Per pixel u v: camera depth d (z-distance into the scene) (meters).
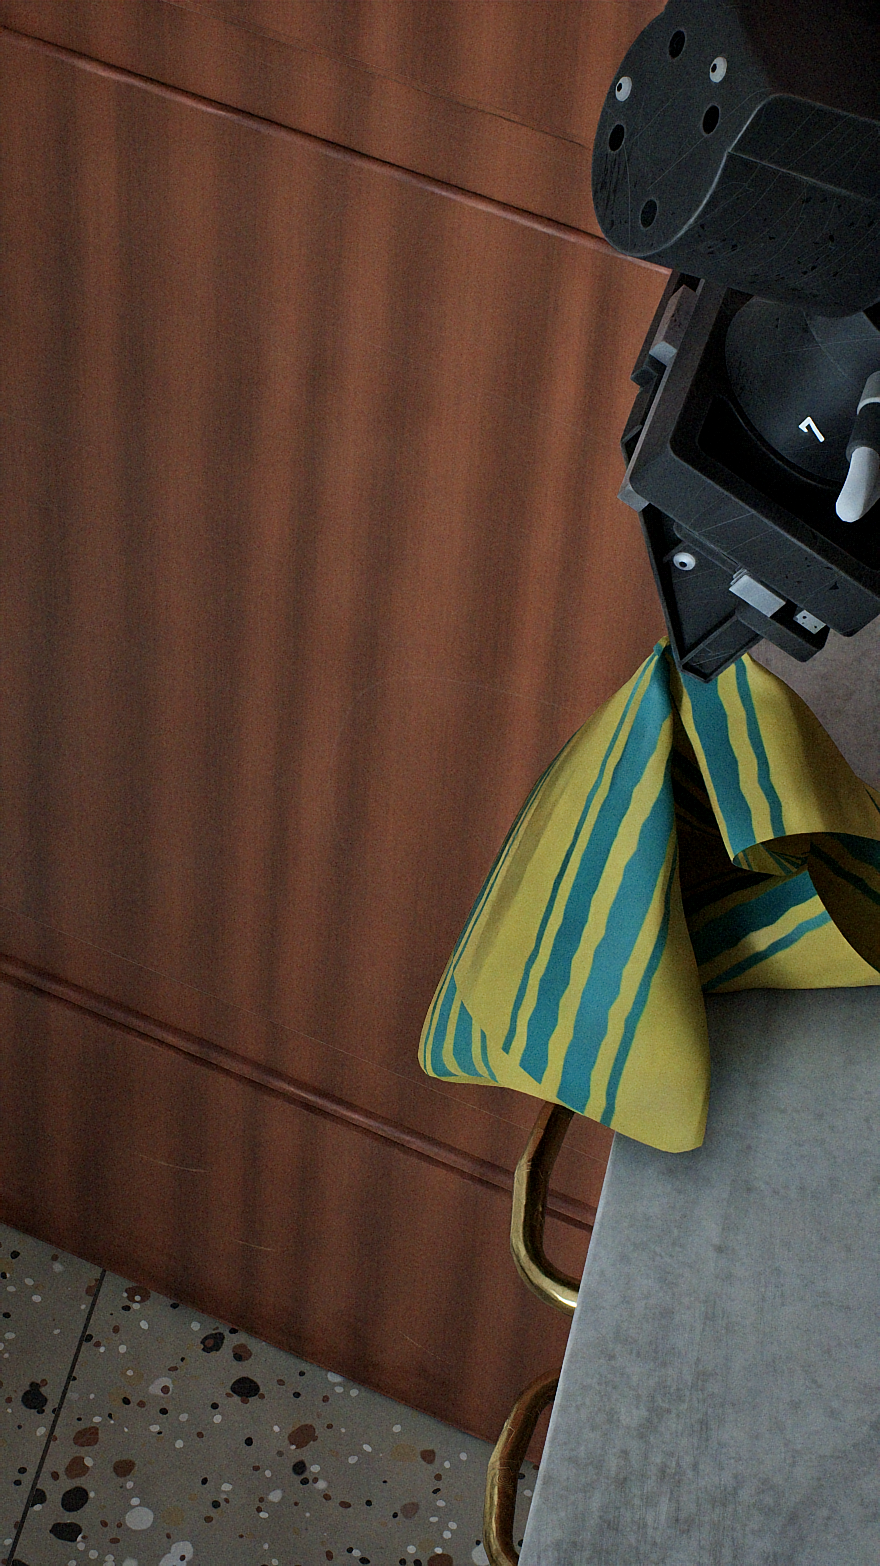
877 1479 1.076
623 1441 1.081
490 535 1.611
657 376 1.025
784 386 0.984
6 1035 2.019
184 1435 2.069
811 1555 1.059
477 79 1.445
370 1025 1.875
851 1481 1.075
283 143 1.518
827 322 0.965
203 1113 1.982
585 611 1.615
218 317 1.600
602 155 0.933
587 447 1.552
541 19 1.412
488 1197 1.916
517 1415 1.420
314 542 1.664
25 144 1.585
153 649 1.762
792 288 0.921
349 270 1.547
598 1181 1.883
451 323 1.541
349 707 1.725
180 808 1.831
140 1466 2.055
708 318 1.013
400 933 1.816
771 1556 1.058
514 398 1.552
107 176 1.575
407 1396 2.071
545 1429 2.030
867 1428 1.087
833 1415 1.090
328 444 1.620
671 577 1.074
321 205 1.531
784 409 0.987
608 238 0.924
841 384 0.973
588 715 1.656
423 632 1.670
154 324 1.620
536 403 1.548
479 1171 1.912
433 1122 1.914
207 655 1.747
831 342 0.966
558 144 1.462
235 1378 2.094
